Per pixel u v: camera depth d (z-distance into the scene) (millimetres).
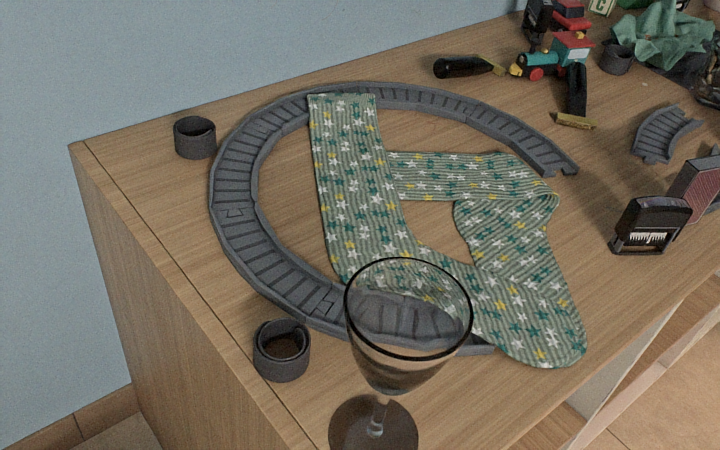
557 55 913
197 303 558
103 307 900
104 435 1072
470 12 1025
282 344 537
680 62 1025
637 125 867
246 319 552
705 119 901
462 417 505
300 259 595
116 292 818
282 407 493
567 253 661
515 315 580
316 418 490
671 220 634
